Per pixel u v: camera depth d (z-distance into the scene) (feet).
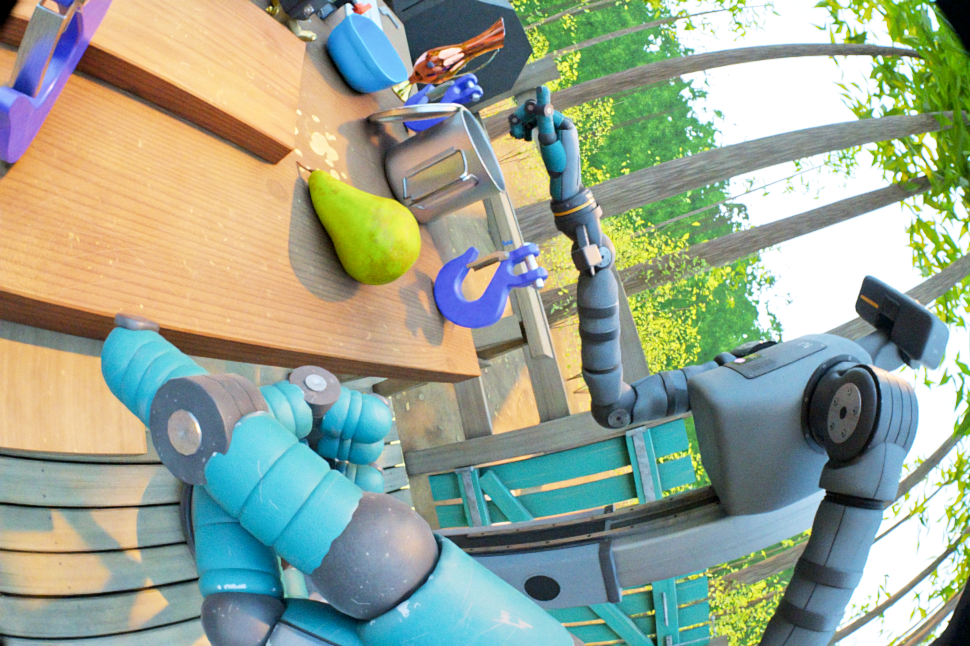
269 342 0.554
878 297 0.967
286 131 0.618
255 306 0.545
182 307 0.411
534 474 4.206
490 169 1.291
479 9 3.060
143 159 0.357
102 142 0.277
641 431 3.637
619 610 3.402
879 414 0.504
